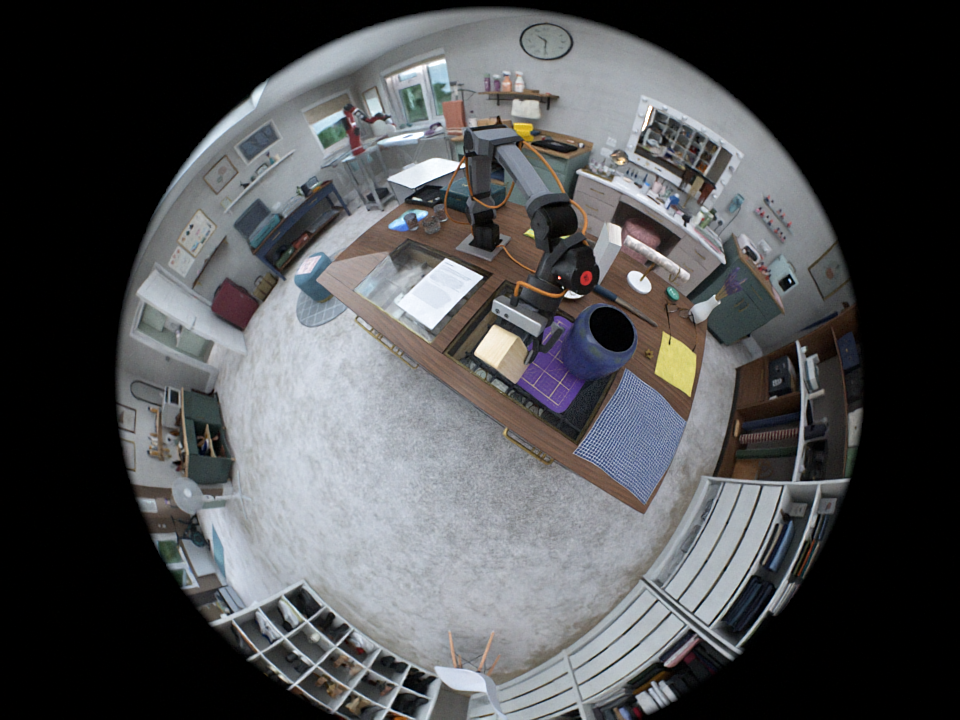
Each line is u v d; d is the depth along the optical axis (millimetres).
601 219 1393
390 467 1336
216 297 1188
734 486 752
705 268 1029
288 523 1184
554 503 1223
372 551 1153
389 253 692
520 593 1034
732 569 342
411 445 1373
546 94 650
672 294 566
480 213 519
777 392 716
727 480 844
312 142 1073
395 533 1200
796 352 543
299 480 1310
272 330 1782
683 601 473
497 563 1121
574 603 963
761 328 1087
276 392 1549
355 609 947
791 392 564
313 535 1168
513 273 625
